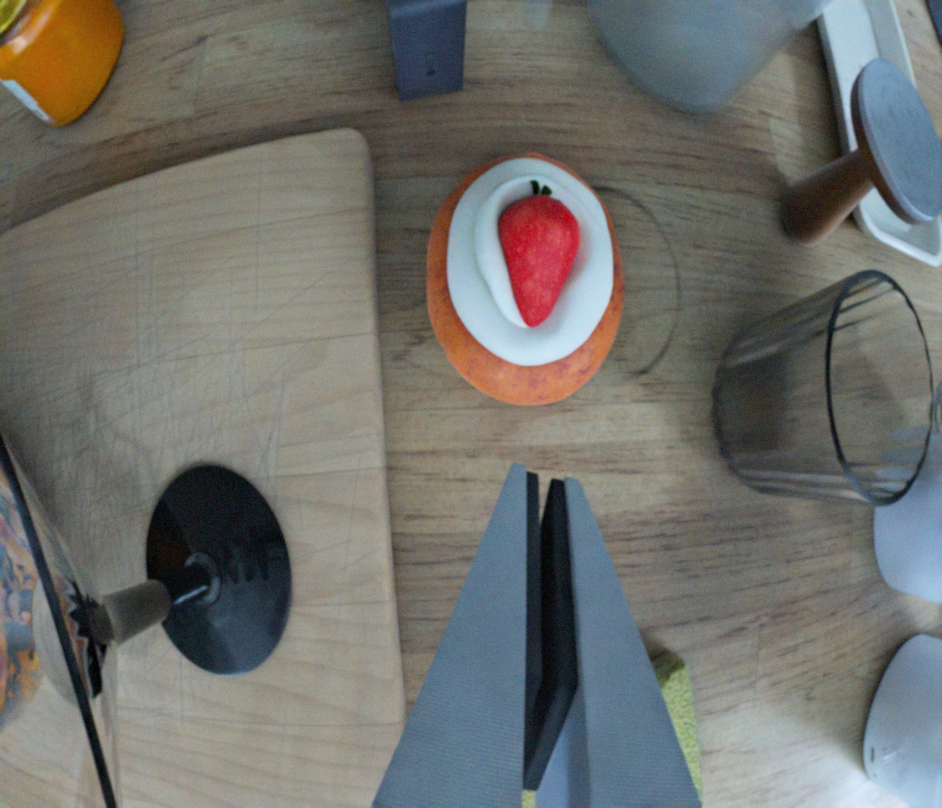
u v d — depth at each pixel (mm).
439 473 242
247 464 217
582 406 245
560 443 244
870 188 187
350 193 225
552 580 63
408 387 243
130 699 208
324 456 218
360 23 253
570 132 253
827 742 240
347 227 224
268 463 217
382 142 249
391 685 214
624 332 248
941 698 183
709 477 246
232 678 211
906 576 220
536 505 72
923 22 278
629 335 248
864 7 266
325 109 249
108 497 213
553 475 243
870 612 245
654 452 246
